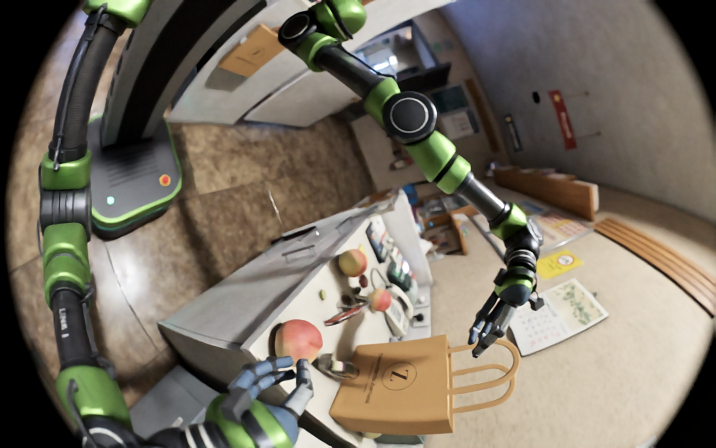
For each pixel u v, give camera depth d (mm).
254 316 376
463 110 3525
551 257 879
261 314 377
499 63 2203
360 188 3756
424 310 984
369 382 374
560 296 606
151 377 366
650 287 248
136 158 435
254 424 88
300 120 1847
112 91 177
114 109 219
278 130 1850
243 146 1363
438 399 276
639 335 183
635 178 670
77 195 76
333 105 1813
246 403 105
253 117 1289
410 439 344
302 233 1325
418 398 295
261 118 1378
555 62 1104
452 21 2671
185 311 555
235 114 1154
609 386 164
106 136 258
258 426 88
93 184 251
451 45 3085
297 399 149
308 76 1088
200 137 986
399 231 1157
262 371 183
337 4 283
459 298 991
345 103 1884
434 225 2223
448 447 317
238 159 1295
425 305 1020
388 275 919
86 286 67
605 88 656
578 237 859
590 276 580
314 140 2555
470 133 3626
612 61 418
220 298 582
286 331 272
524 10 966
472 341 293
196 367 486
